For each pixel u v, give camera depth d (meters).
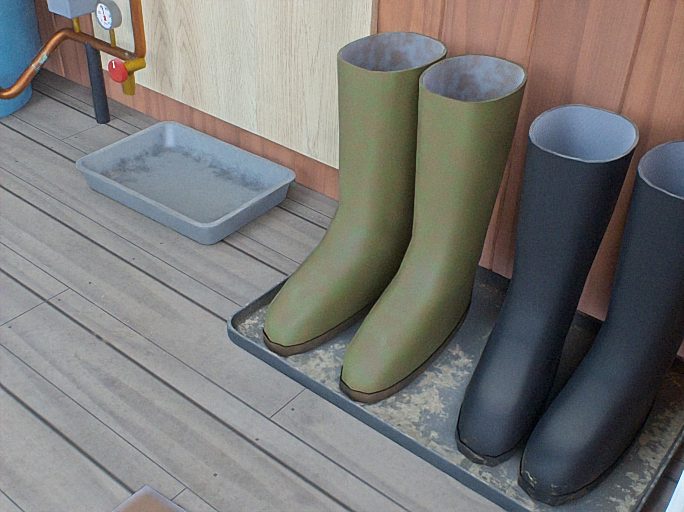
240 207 1.310
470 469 0.944
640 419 0.946
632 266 0.865
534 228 0.920
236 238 1.325
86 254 1.273
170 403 1.019
